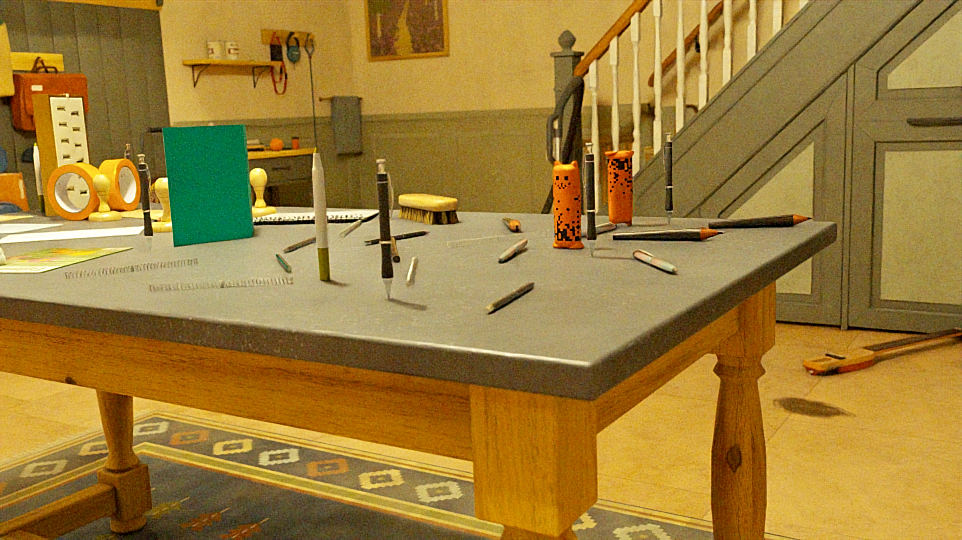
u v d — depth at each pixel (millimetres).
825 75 3759
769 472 2434
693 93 5172
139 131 4917
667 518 2175
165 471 2594
